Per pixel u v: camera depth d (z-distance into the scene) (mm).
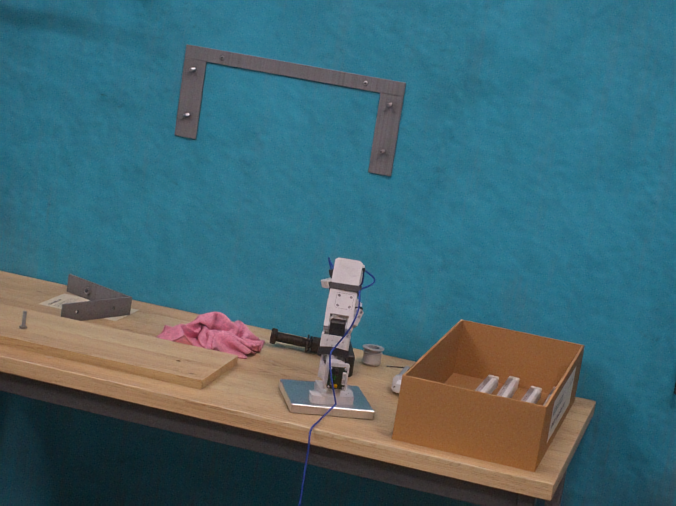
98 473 3694
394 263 3434
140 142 3551
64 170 3609
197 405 2936
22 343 3086
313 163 3450
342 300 3047
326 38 3404
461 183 3370
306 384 3082
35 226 3648
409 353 3453
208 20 3468
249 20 3444
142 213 3573
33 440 3727
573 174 3304
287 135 3457
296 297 3504
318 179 3453
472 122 3345
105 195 3591
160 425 3003
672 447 3329
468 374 3367
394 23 3360
